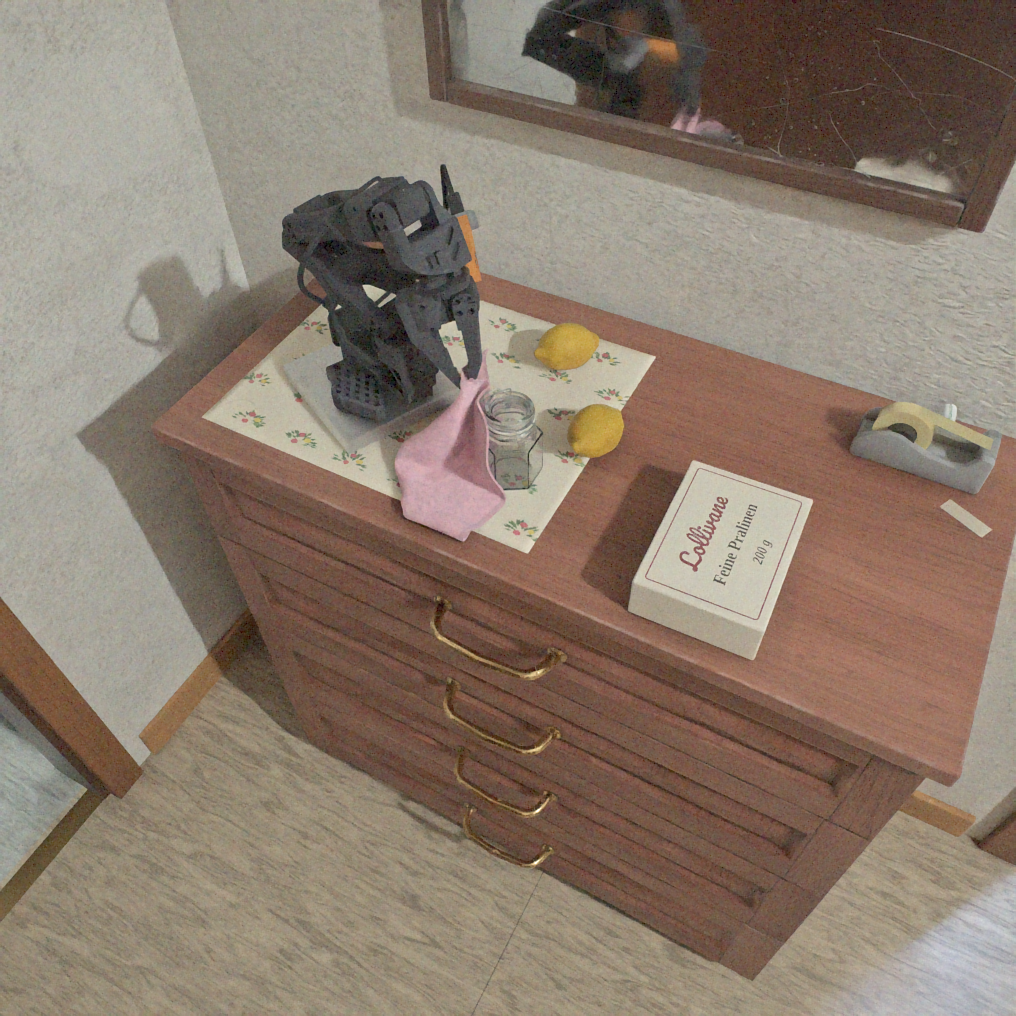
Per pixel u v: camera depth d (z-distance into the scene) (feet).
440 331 3.261
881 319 2.870
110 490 4.069
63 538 3.920
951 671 2.330
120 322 3.767
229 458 2.875
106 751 4.650
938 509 2.679
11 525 3.642
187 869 4.680
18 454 3.547
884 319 2.865
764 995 4.248
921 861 4.630
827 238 2.767
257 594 3.694
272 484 2.835
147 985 4.331
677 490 2.748
